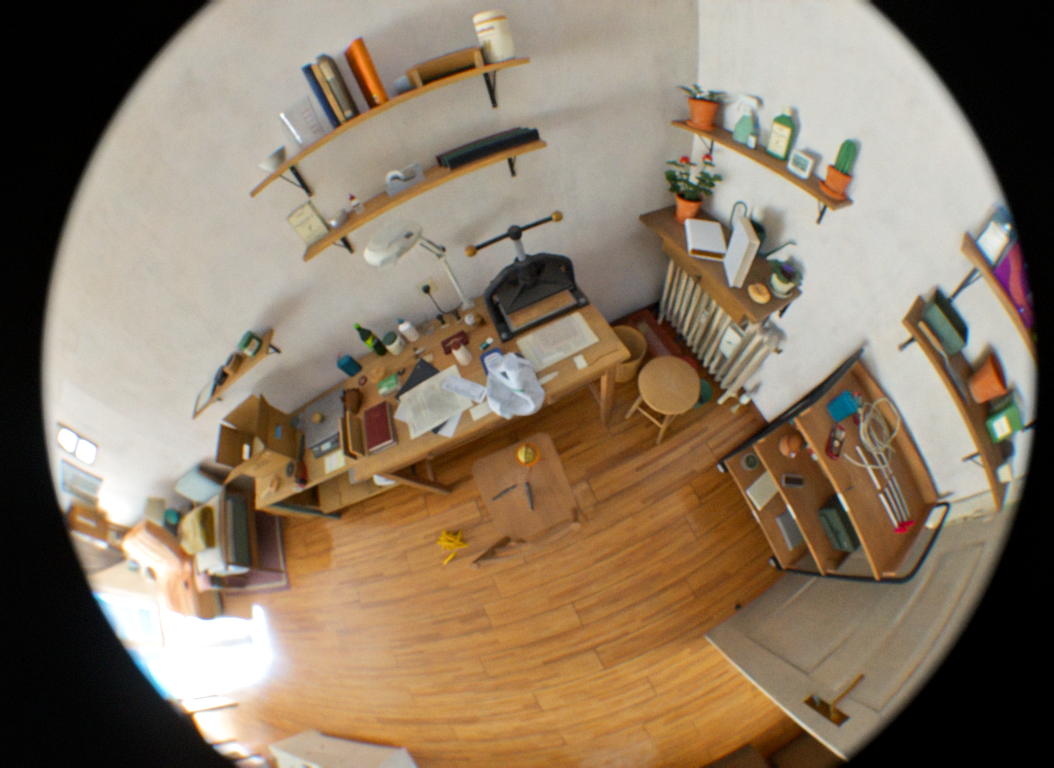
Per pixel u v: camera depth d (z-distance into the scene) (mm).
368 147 662
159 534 978
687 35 572
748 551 1188
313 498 1609
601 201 1188
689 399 1256
